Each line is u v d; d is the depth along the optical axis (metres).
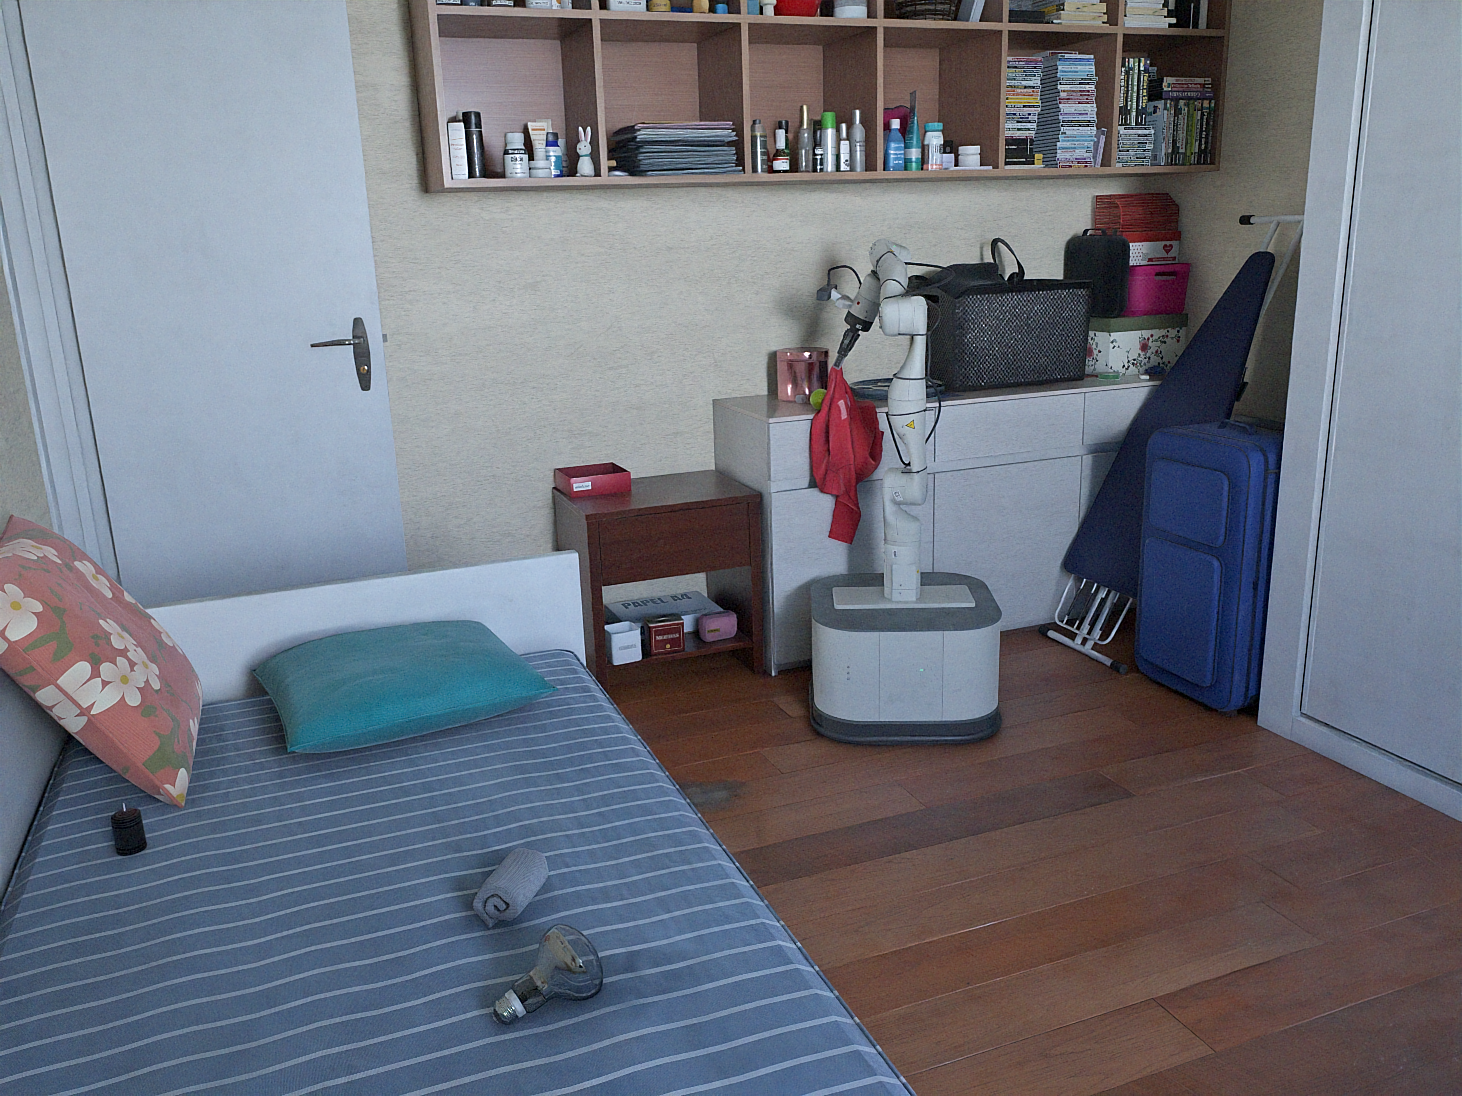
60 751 1.846
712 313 3.422
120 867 1.440
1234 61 3.445
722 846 1.465
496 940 1.258
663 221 3.306
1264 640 2.861
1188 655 2.947
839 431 3.160
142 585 2.961
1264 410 3.502
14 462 1.981
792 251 3.467
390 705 1.707
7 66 2.638
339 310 2.933
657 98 3.216
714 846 1.460
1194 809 2.486
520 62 3.067
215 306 2.852
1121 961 1.989
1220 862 2.281
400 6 2.937
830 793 2.611
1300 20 3.215
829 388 3.134
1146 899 2.167
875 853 2.357
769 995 1.159
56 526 2.220
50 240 2.756
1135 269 3.625
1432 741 2.455
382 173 3.012
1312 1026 1.815
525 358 3.255
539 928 1.278
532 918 1.297
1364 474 2.529
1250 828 2.401
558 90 3.117
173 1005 1.168
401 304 3.103
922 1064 1.763
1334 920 2.082
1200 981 1.930
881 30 3.059
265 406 2.939
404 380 3.151
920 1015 1.872
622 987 1.171
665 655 3.210
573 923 1.282
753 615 3.271
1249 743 2.782
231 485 2.962
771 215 3.418
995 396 3.337
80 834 1.527
